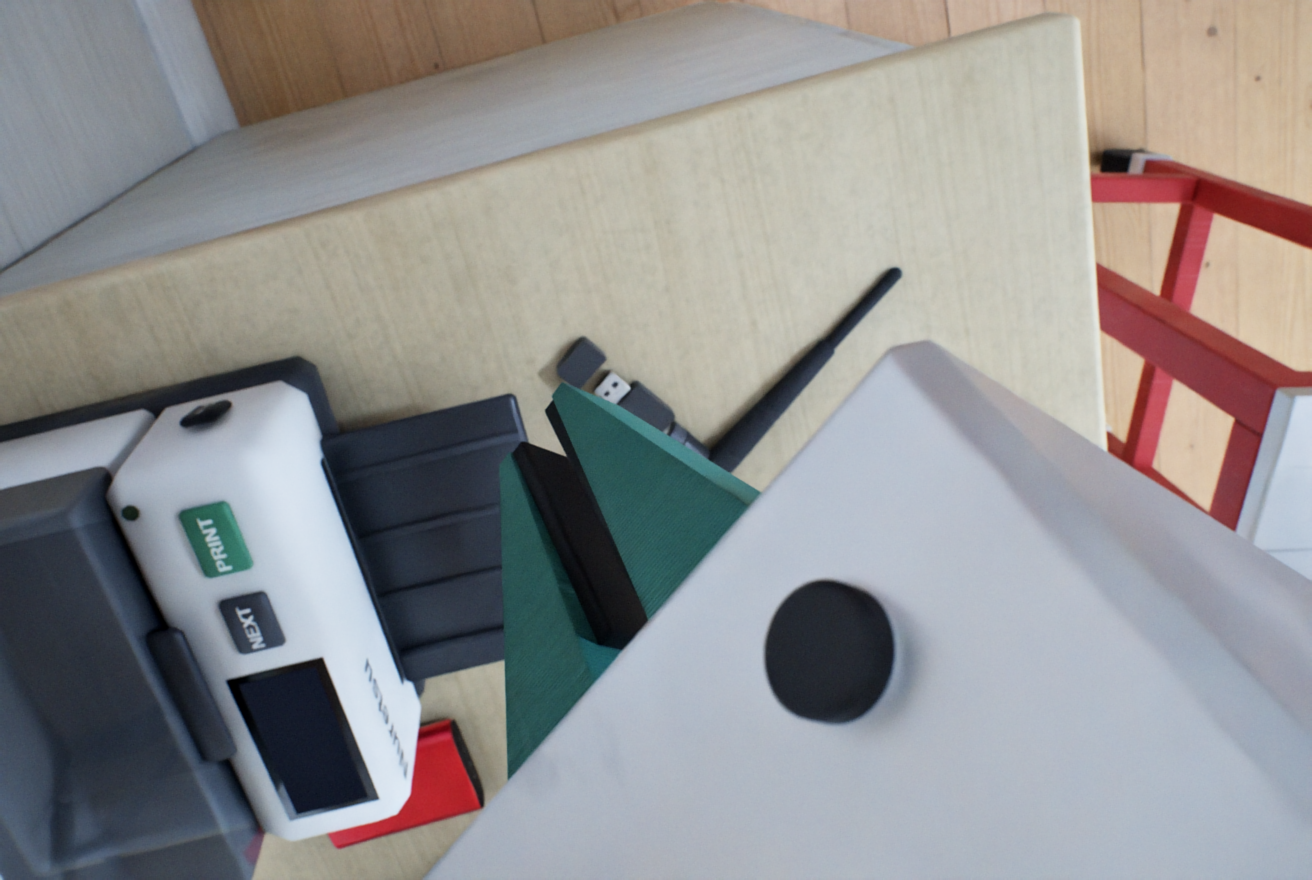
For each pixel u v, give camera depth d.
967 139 0.465
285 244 0.452
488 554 0.470
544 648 0.101
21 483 0.396
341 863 0.588
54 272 0.622
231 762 0.436
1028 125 0.465
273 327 0.465
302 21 1.221
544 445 0.501
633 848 0.053
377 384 0.481
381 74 1.252
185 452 0.385
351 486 0.450
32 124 0.806
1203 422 1.560
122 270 0.458
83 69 0.920
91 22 0.962
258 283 0.457
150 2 1.088
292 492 0.393
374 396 0.483
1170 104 1.367
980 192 0.475
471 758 0.567
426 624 0.480
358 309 0.466
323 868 0.588
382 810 0.446
